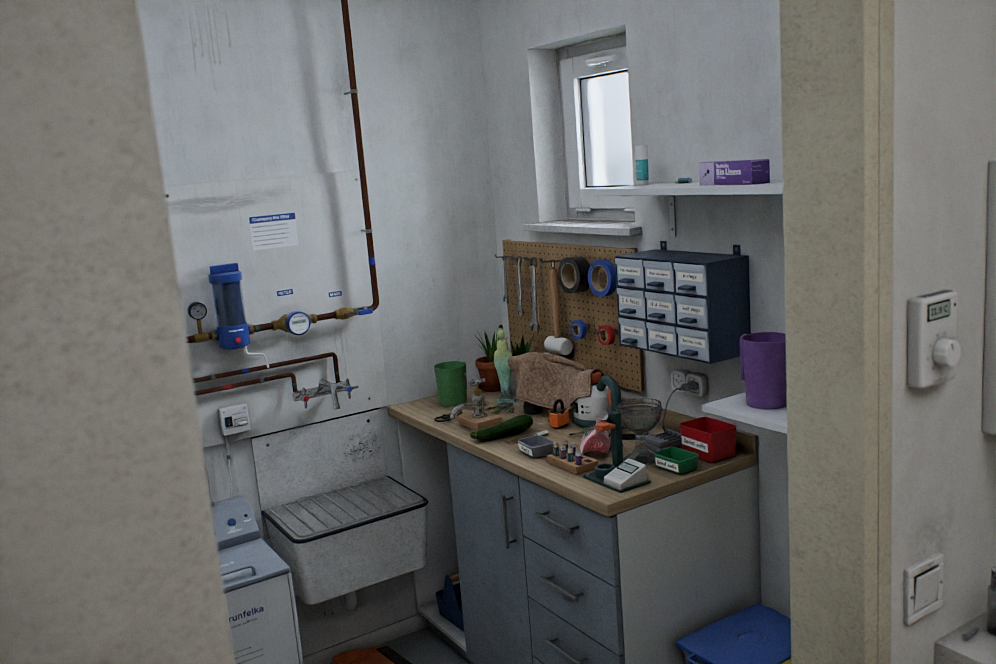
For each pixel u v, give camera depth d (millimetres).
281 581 2524
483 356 3355
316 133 2905
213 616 673
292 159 2873
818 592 1282
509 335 3359
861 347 1151
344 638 3182
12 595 597
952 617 1350
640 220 2628
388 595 3258
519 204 3153
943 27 1163
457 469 2779
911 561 1272
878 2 1081
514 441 2639
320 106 2902
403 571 2900
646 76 2505
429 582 3295
